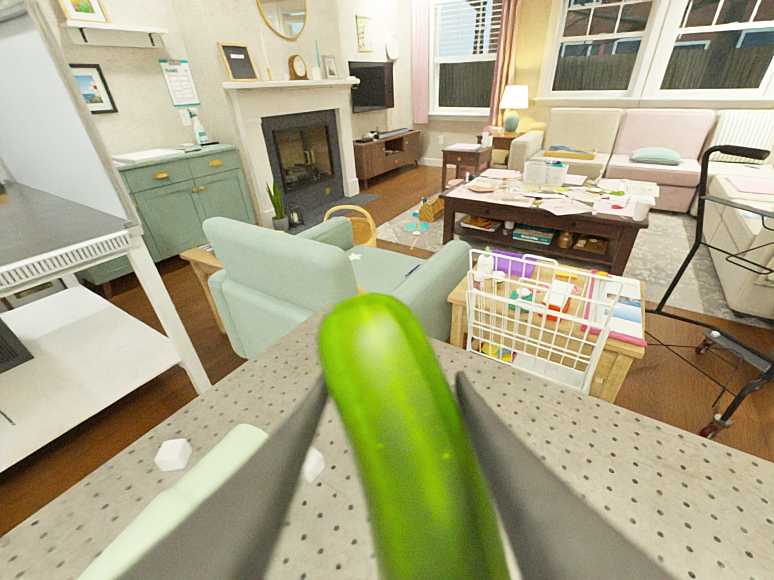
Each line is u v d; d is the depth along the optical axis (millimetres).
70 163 1214
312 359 601
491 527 109
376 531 108
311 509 390
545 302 1071
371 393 103
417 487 102
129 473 433
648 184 2706
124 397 1575
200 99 2878
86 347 1523
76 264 1032
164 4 2508
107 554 283
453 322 1272
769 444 1292
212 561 53
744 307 1853
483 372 564
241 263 1135
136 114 2536
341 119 3748
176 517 303
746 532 361
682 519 371
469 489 107
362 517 382
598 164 3434
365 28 4260
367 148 4255
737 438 1316
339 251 919
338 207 2419
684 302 2083
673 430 463
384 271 1618
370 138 4355
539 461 77
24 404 1255
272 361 600
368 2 4207
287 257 965
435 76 4982
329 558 350
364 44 4323
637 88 3819
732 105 3501
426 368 109
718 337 1652
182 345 1385
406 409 103
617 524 369
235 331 1409
